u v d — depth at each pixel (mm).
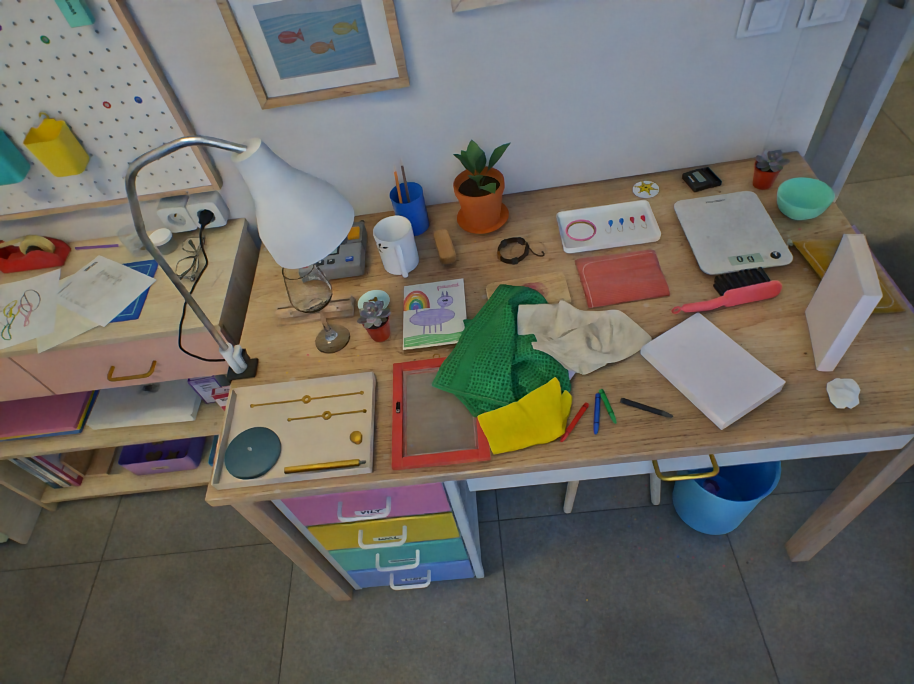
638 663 1427
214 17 1055
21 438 1645
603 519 1648
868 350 1001
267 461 1014
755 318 1072
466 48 1117
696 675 1397
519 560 1612
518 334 1093
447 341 1123
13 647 1666
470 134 1260
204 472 1835
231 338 1270
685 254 1190
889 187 2265
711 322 1080
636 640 1457
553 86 1185
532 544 1633
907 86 2618
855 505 1224
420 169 1324
